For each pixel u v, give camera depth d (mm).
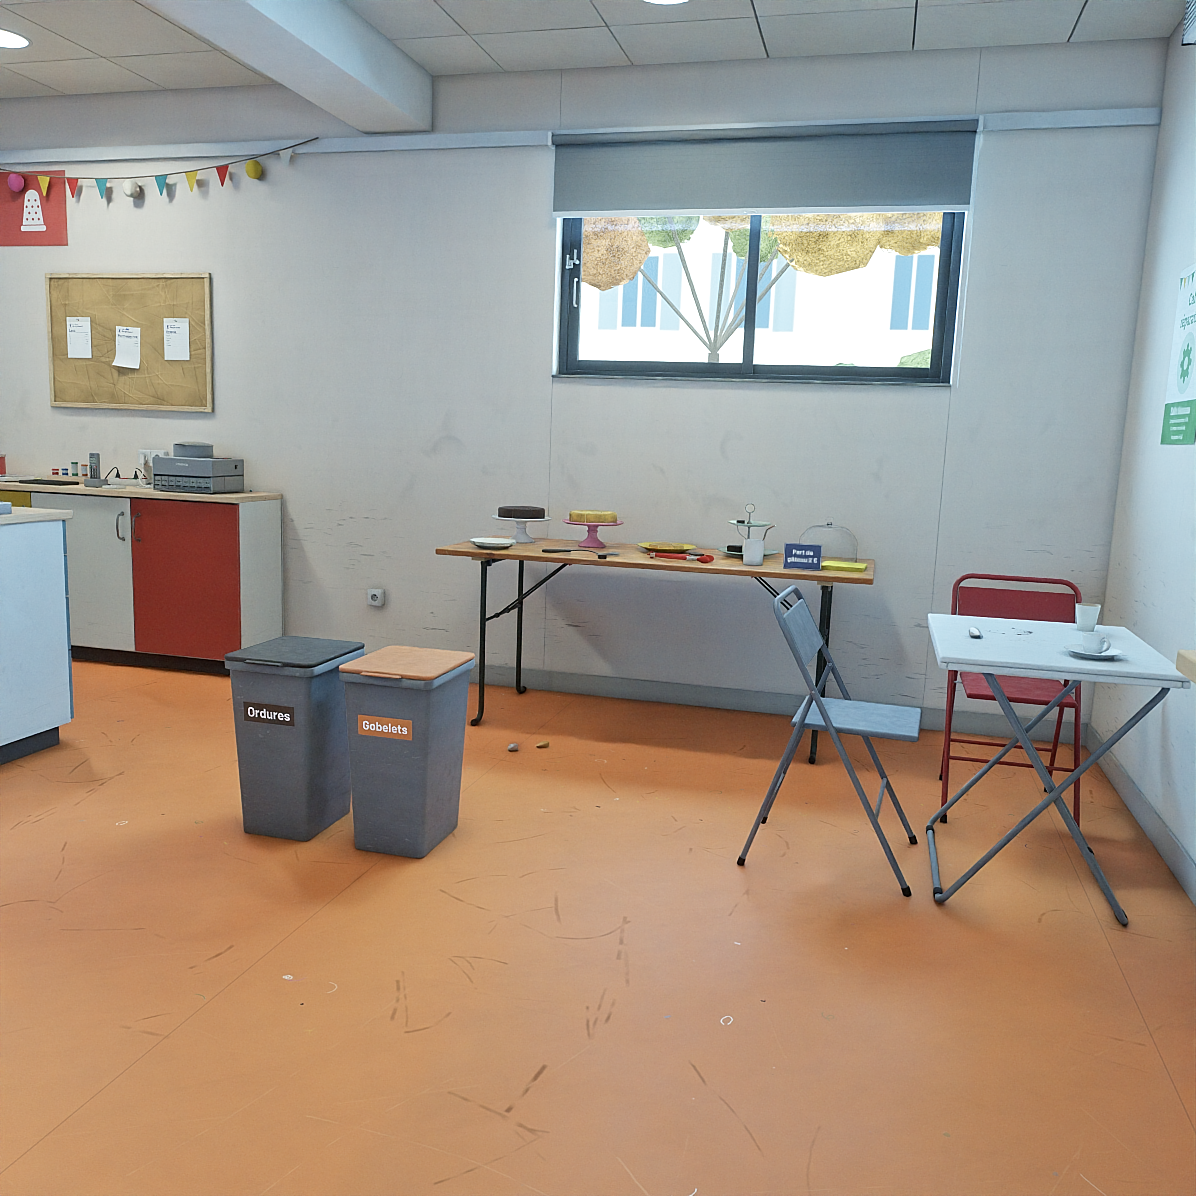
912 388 4552
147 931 2594
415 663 3117
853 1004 2380
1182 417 3507
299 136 5112
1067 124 4229
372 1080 2036
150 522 5172
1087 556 4467
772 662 4881
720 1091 2044
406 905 2789
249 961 2468
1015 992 2460
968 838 3425
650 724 4642
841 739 4520
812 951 2622
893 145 4399
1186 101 3787
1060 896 3003
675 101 4636
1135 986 2510
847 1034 2258
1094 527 4444
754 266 4744
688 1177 1802
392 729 3032
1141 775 3677
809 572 4080
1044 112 4244
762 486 4778
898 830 3472
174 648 5241
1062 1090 2089
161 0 3510
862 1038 2245
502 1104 1979
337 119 5050
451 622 5272
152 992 2319
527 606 5155
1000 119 4289
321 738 3194
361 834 3128
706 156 4598
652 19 4145
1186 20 3318
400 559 5295
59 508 5299
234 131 5196
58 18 4372
